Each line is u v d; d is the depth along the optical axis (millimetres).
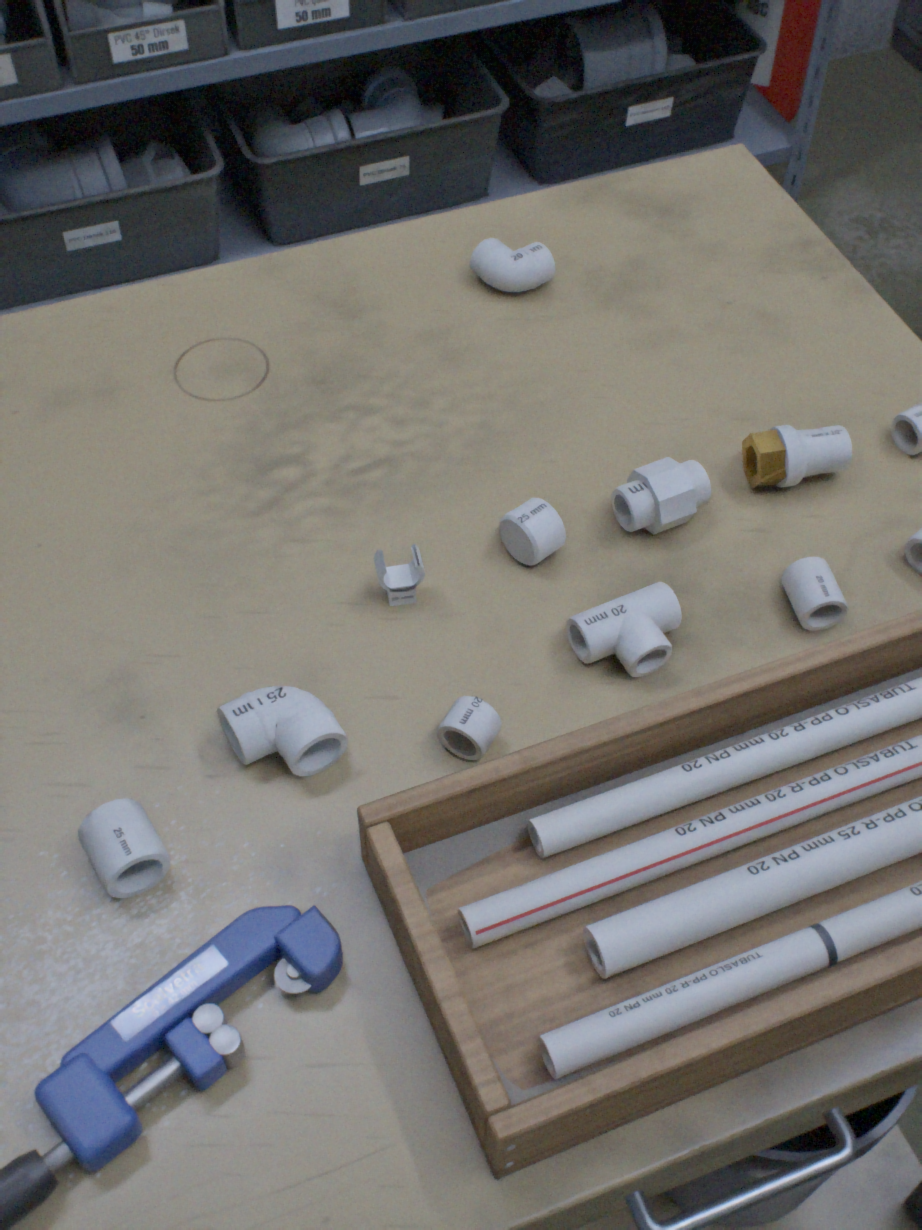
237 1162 606
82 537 832
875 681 752
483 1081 579
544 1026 636
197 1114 619
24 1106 621
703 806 709
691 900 649
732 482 862
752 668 713
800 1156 1018
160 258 2119
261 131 2162
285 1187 600
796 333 950
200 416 897
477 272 972
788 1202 1165
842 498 854
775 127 2403
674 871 679
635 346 941
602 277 987
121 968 662
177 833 707
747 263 997
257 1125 616
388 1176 603
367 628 790
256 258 999
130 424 893
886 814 680
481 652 779
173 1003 629
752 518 843
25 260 2035
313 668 772
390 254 1002
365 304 968
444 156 2167
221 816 713
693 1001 624
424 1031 643
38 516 843
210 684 765
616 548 828
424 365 928
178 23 1822
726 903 649
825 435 842
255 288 978
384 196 2187
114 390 912
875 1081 634
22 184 2034
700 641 785
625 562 821
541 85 2281
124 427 891
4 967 662
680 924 643
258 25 1870
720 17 2336
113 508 847
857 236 2409
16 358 932
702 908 647
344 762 734
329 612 797
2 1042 639
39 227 1997
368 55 2325
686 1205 1227
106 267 2097
